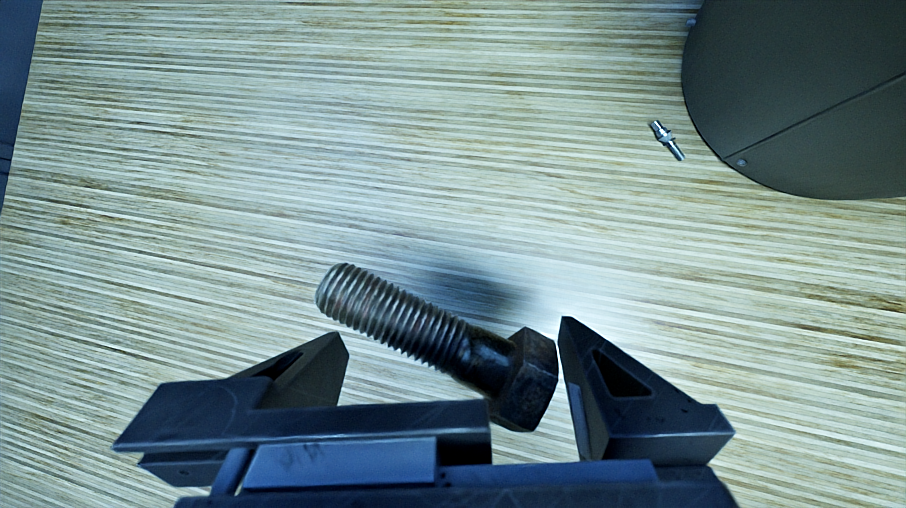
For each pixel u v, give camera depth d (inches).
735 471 9.97
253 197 13.44
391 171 12.44
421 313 4.88
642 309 10.66
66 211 15.15
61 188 15.27
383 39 12.78
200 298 13.63
